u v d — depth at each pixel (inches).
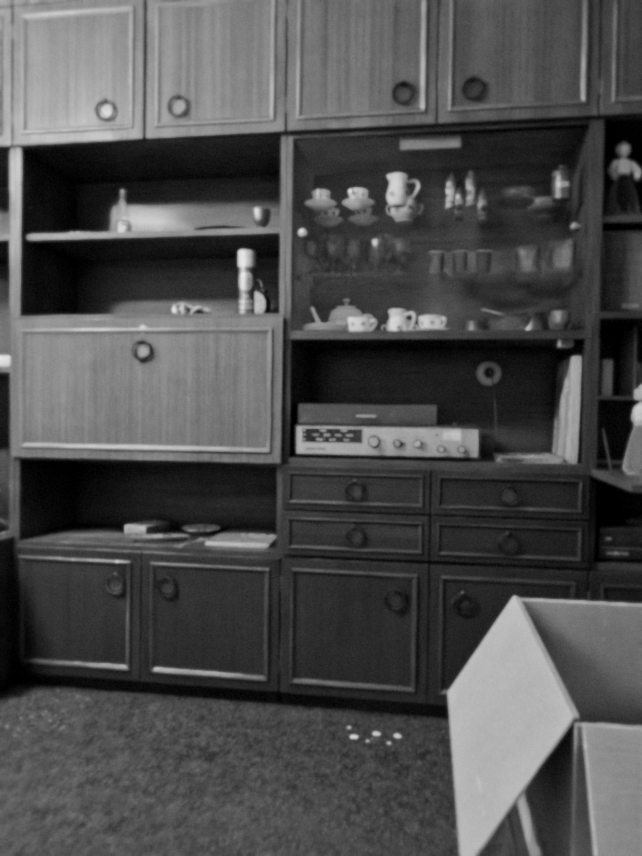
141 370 88.99
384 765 73.54
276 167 97.67
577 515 80.95
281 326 86.00
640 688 33.83
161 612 89.23
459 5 81.87
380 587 84.73
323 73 84.55
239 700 89.48
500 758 23.92
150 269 104.60
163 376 88.54
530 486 81.71
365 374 99.84
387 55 83.30
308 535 86.01
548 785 24.87
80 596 90.94
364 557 84.98
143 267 104.76
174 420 88.43
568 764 21.57
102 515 106.62
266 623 86.84
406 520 84.07
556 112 80.40
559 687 23.03
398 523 84.01
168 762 73.55
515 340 84.46
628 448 75.51
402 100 83.07
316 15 84.54
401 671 84.54
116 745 77.12
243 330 86.55
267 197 101.56
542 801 26.03
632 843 18.95
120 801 66.12
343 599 85.48
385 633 84.75
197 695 90.35
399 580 84.35
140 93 88.25
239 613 87.60
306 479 85.90
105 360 89.73
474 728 28.22
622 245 82.35
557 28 80.20
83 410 90.35
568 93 80.15
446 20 82.14
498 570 82.49
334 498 85.40
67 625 91.32
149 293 104.70
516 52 80.96
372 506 84.69
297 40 84.97
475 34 81.65
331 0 84.22
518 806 32.59
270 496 102.40
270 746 77.37
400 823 63.18
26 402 91.59
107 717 84.09
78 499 107.18
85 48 89.29
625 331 91.25
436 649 83.82
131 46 88.06
